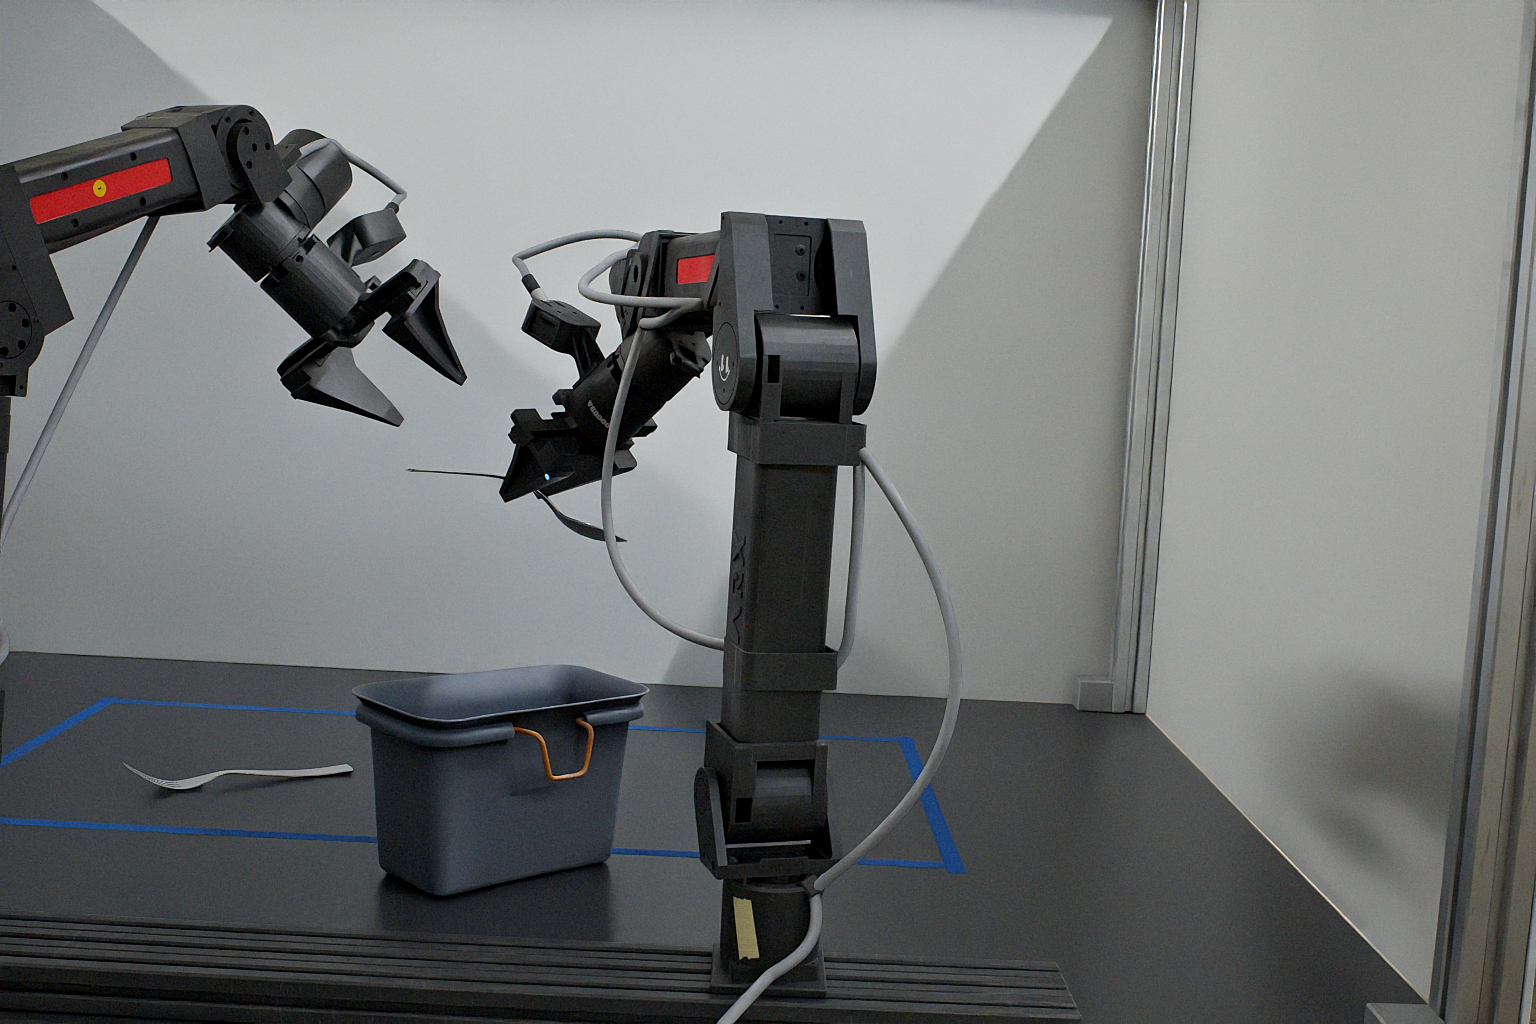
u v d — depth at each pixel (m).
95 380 1.984
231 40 1.941
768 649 1.027
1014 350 1.986
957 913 1.283
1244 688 1.611
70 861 1.292
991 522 2.009
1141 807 1.597
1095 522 2.009
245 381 1.985
